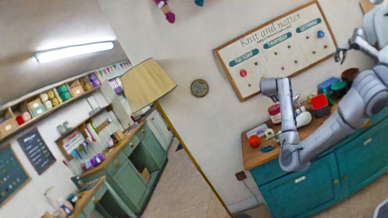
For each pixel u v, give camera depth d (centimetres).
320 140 59.0
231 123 158.1
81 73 357.3
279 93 84.9
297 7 122.5
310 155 63.4
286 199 121.8
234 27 135.0
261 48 135.1
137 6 138.7
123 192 251.6
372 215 92.4
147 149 350.1
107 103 399.4
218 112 156.8
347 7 113.6
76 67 298.7
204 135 164.6
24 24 101.2
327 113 108.3
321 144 58.8
